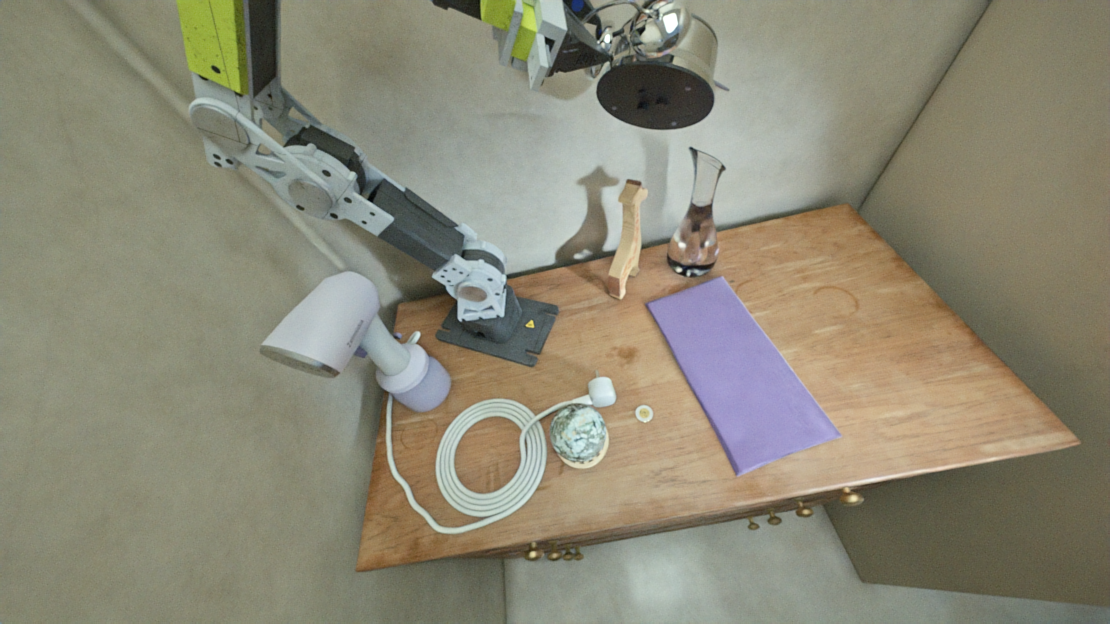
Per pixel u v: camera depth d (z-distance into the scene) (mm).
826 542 1072
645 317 632
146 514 327
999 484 587
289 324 391
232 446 414
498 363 632
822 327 565
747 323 589
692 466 487
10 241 282
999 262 521
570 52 291
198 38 276
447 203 602
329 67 429
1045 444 434
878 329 548
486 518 496
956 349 512
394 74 444
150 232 378
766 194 681
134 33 382
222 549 381
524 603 1116
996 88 481
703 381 546
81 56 352
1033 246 479
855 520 977
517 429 559
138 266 361
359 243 643
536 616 1093
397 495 534
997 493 593
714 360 563
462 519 500
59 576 270
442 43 426
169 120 422
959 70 519
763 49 479
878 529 895
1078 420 471
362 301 425
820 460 465
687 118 381
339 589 517
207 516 374
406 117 486
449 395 613
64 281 307
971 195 537
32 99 311
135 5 366
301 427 513
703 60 321
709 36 322
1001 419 456
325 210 406
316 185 380
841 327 560
